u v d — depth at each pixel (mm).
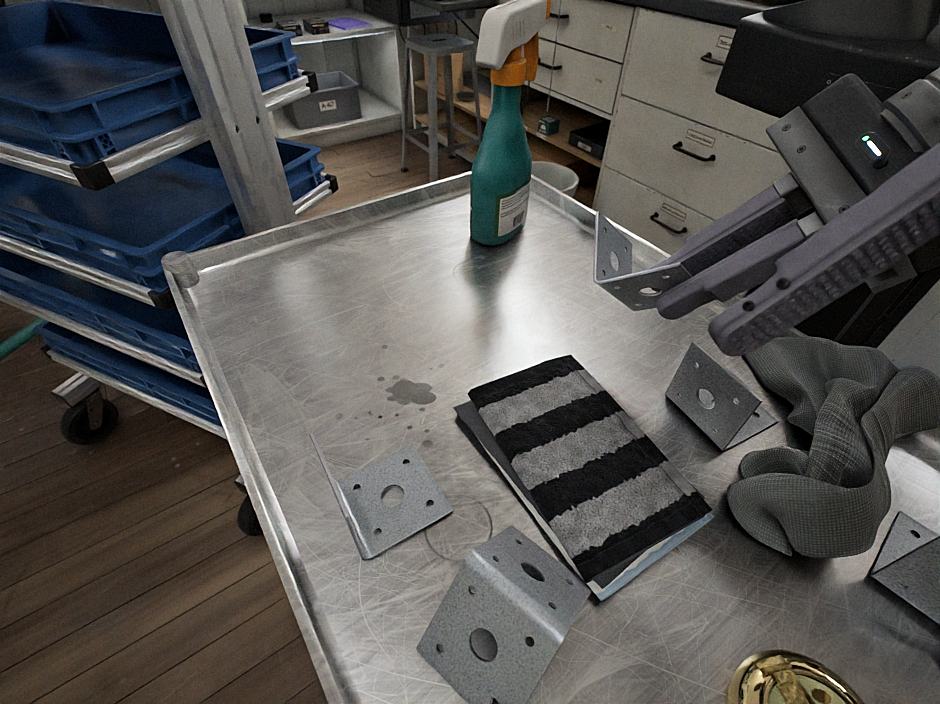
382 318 444
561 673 247
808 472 290
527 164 498
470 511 310
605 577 276
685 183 1490
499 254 524
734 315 189
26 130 532
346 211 547
